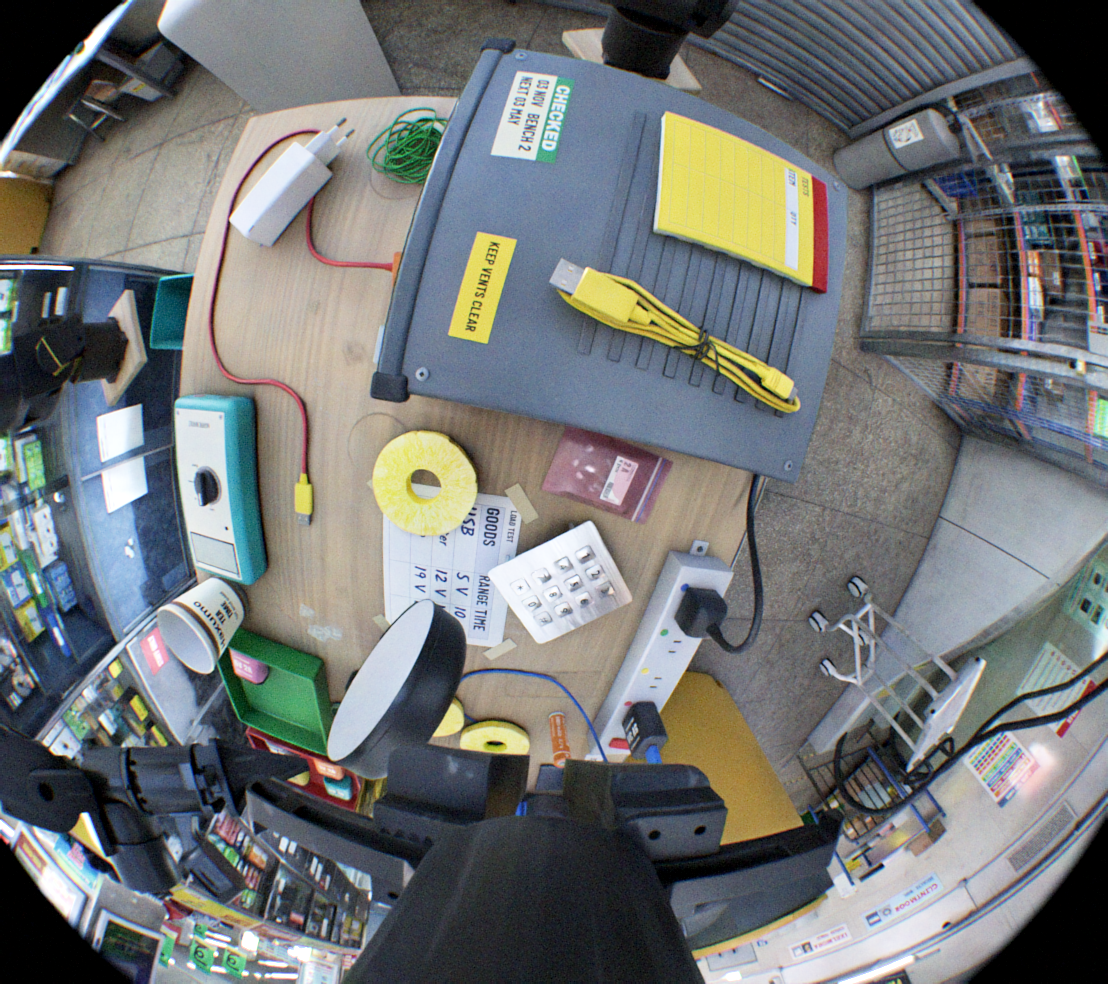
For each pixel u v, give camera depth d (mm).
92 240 575
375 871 52
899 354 951
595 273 135
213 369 225
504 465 275
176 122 492
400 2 499
